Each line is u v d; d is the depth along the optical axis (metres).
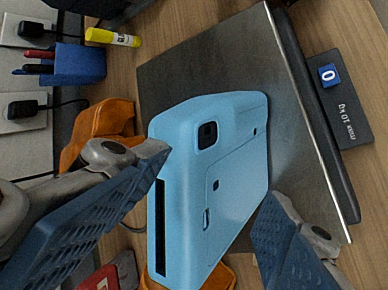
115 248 0.314
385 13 1.037
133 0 0.374
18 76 0.334
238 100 0.164
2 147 0.280
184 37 0.344
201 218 0.104
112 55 0.415
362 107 0.211
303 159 0.198
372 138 0.199
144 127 0.281
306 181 0.193
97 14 0.386
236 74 0.243
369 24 0.247
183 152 0.105
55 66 0.321
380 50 0.237
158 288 0.199
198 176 0.108
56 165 0.343
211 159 0.122
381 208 0.201
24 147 0.305
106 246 0.322
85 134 0.277
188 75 0.269
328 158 0.201
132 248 0.301
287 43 0.242
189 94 0.262
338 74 0.224
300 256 0.052
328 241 0.060
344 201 0.187
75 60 0.357
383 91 0.227
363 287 0.188
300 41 0.273
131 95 0.368
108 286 0.246
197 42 0.274
